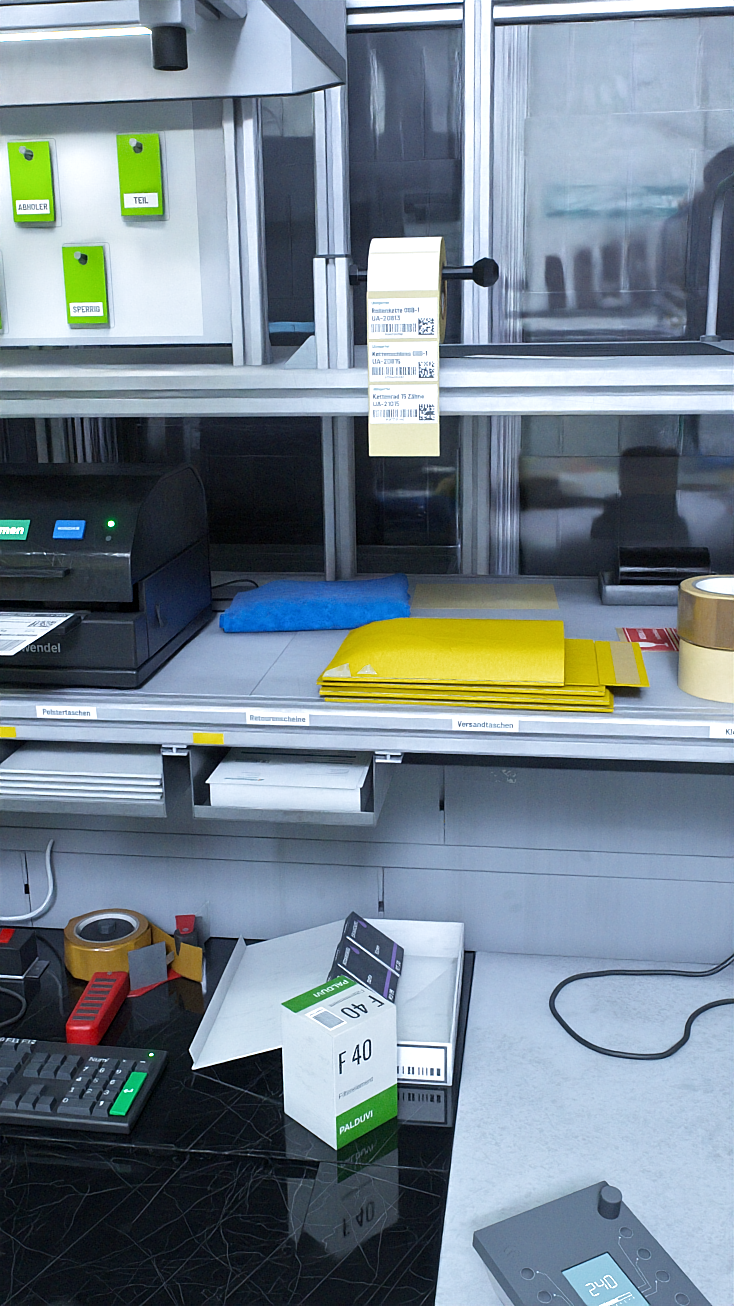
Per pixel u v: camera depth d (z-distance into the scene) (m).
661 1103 1.349
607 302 1.764
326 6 0.951
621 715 1.153
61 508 1.245
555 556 1.872
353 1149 1.286
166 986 1.600
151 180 1.165
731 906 1.602
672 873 1.601
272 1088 1.388
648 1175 1.239
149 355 1.473
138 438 2.428
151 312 1.208
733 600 1.161
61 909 1.742
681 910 1.613
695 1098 1.357
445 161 2.212
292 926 1.698
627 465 1.818
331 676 1.210
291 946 1.637
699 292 1.743
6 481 1.311
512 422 3.185
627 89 1.689
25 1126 1.331
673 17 1.630
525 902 1.641
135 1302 1.109
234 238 1.167
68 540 1.226
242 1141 1.301
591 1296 1.037
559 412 1.080
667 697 1.203
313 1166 1.273
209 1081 1.403
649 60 1.676
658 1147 1.280
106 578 1.216
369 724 1.180
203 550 1.467
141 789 1.245
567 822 1.603
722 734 1.134
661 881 1.606
